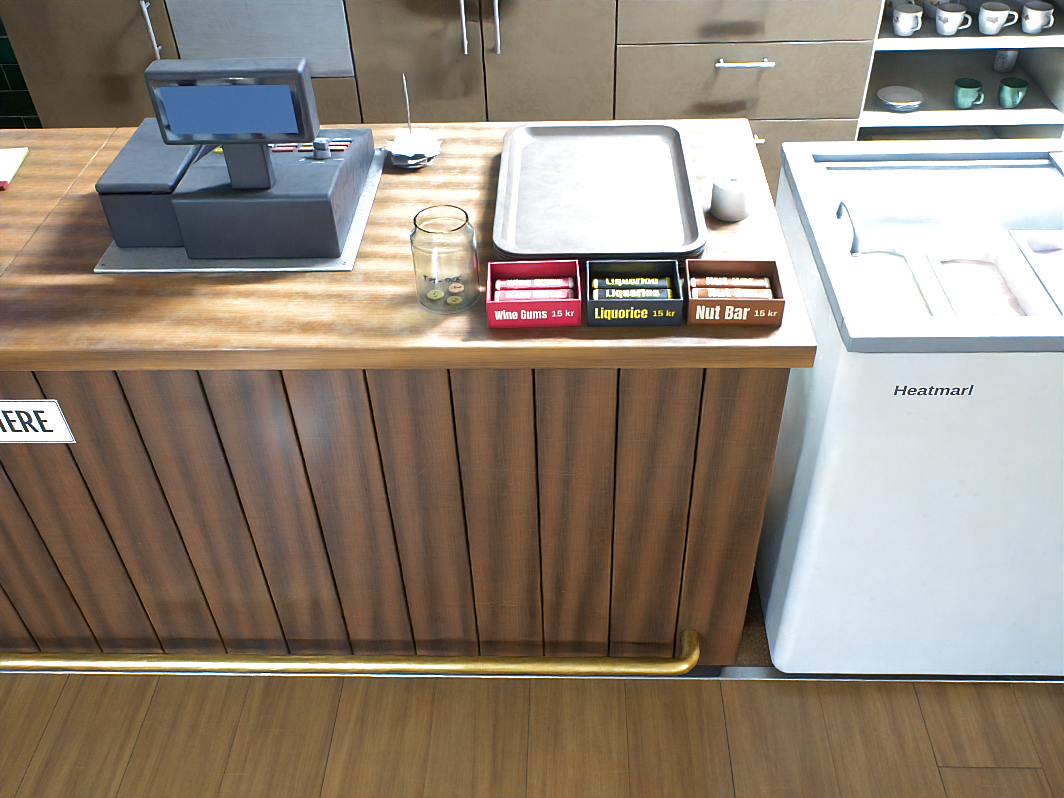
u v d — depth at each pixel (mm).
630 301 1332
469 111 3008
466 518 1637
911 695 1942
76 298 1453
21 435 1540
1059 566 1704
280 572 1745
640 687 1974
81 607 1830
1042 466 1548
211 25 2858
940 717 1904
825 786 1806
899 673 1928
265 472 1579
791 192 1769
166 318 1408
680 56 2876
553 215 1543
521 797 1807
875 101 3123
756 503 1591
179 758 1886
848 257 1547
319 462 1560
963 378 1437
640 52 2872
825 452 1558
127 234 1526
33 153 1819
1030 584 1738
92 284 1480
